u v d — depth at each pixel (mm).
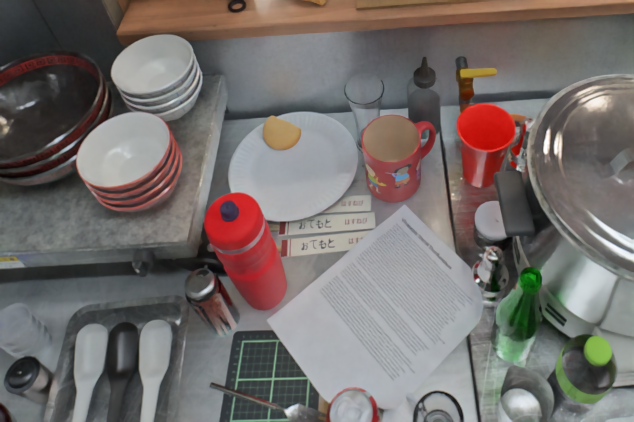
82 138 791
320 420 735
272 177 1013
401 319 839
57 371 757
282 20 946
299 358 798
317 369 788
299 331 825
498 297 856
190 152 903
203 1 984
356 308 851
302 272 892
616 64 1105
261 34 953
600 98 785
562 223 666
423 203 977
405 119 958
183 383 778
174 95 872
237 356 801
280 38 990
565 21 1015
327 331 825
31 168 759
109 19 931
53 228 809
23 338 819
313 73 1057
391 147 1014
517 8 961
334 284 878
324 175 1013
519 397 761
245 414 748
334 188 978
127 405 756
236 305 856
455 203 976
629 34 1050
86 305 822
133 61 917
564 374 650
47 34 943
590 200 672
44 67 887
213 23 943
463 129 969
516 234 715
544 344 812
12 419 701
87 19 928
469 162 946
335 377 783
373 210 969
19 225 812
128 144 822
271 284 797
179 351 777
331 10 963
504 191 753
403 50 1033
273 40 992
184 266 862
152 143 824
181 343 784
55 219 819
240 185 986
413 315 843
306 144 1065
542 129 755
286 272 893
